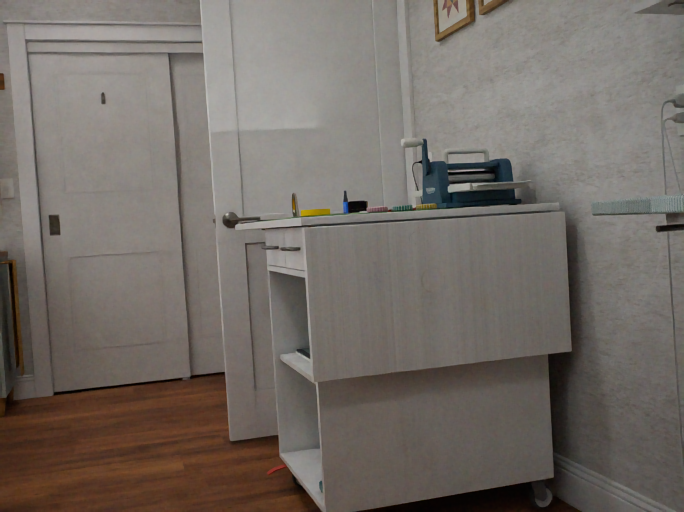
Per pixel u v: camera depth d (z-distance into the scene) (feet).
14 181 14.419
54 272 14.728
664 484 6.370
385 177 11.141
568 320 7.219
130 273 15.125
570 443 7.672
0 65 14.307
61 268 14.762
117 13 14.873
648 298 6.397
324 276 6.538
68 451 10.731
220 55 10.433
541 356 7.440
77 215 14.822
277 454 9.982
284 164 10.754
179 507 8.272
